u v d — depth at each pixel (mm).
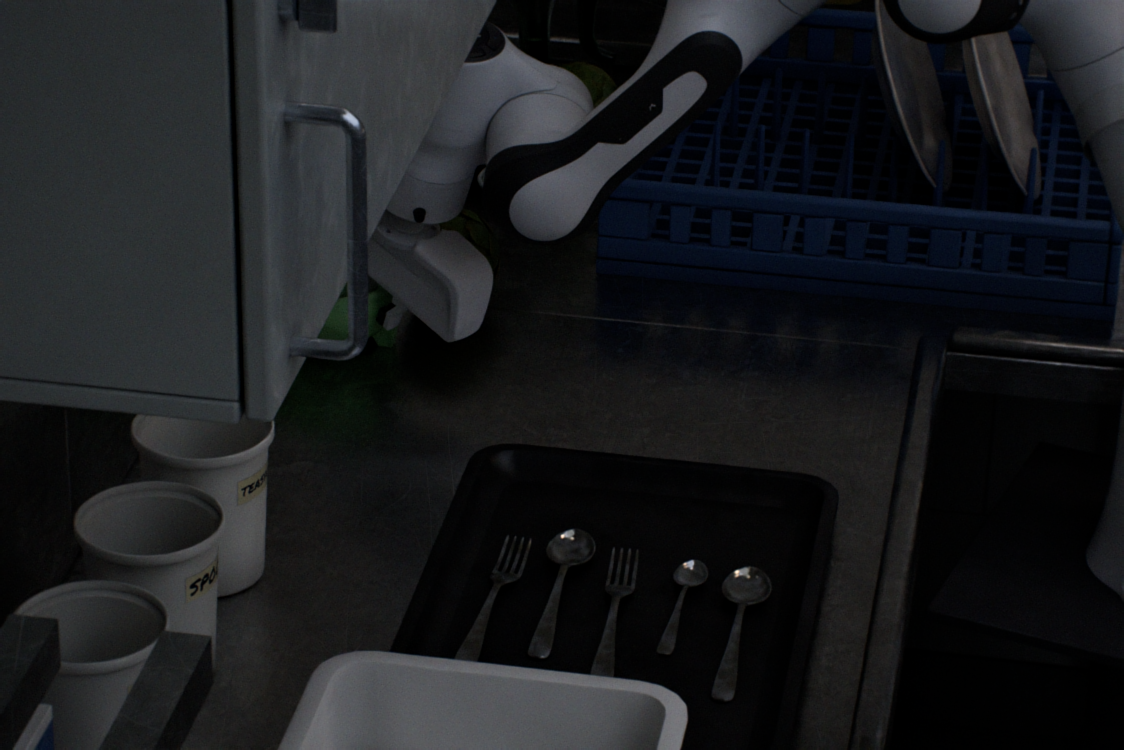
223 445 2668
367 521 2743
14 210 1852
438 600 2611
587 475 2801
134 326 1873
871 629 2579
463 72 2766
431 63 2252
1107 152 2713
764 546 2712
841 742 2467
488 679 2267
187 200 1829
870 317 3100
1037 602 2869
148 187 1830
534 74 2807
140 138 1816
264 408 1886
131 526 2529
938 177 3249
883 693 2495
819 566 2651
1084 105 2699
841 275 3128
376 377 2973
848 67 3552
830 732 2479
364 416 2906
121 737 1355
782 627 2595
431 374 2980
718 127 3266
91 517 2495
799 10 2719
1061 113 3502
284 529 2729
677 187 3117
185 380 1884
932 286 3116
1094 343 3021
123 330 1876
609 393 2954
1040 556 2938
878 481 2821
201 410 1892
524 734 2279
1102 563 2901
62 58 1802
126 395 1896
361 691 2287
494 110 2816
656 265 3157
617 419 2911
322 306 1988
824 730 2481
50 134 1825
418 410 2918
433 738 2293
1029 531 2977
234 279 1849
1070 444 3894
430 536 2724
